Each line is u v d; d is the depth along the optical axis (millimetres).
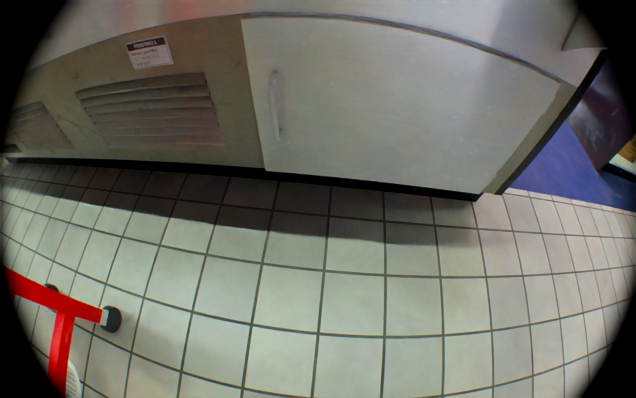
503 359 482
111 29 295
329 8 297
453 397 442
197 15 302
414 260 638
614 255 633
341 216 702
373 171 571
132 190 716
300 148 530
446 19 282
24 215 618
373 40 320
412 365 493
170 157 609
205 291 569
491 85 342
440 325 544
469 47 298
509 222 711
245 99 449
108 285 541
